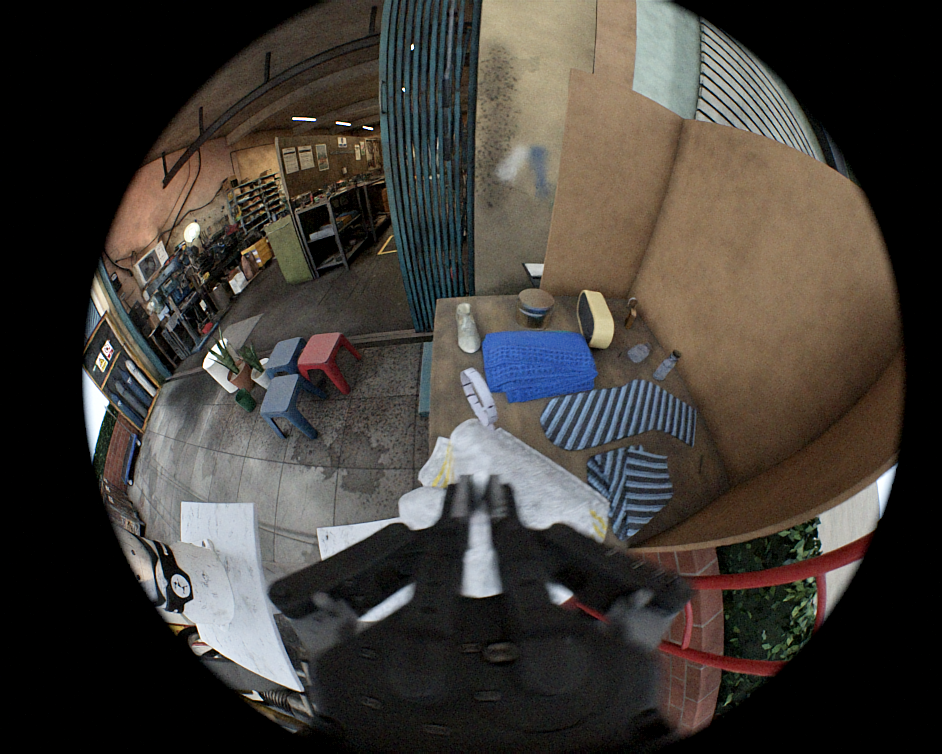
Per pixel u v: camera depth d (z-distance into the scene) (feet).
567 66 1.037
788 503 0.187
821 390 0.309
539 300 1.460
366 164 8.902
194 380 3.551
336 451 3.164
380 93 1.204
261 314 5.553
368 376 4.136
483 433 0.702
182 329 3.709
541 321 1.492
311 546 2.136
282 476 2.706
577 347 1.270
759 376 0.714
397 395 3.915
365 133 19.353
